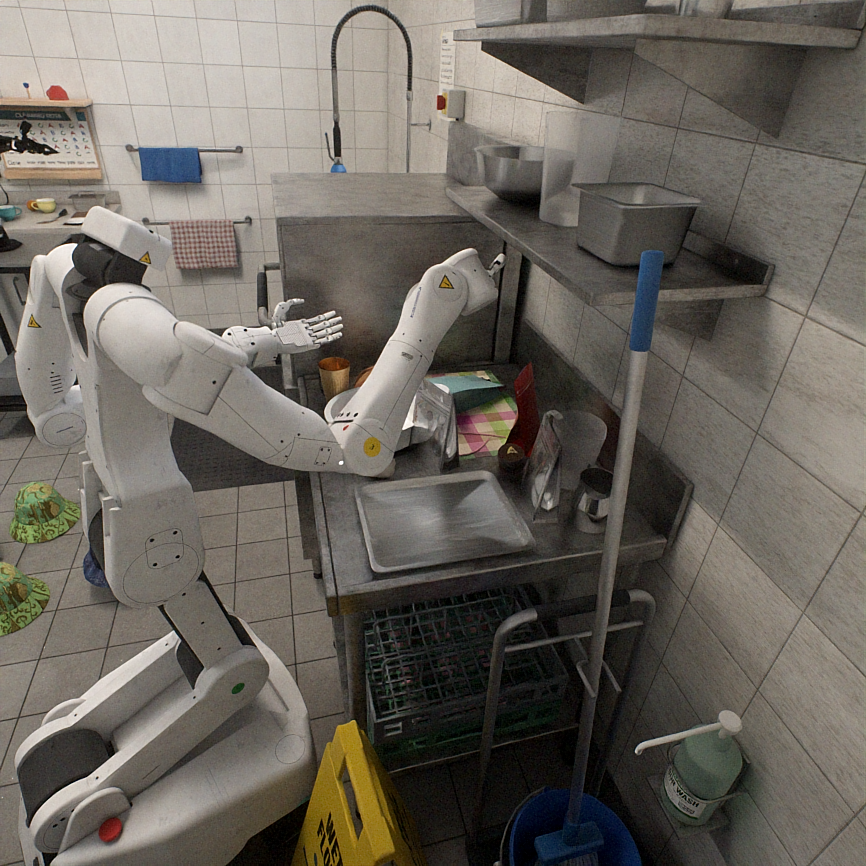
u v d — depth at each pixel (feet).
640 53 2.384
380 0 10.196
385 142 11.451
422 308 3.045
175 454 9.204
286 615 6.699
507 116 5.752
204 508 8.182
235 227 11.598
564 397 5.045
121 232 2.537
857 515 2.551
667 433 3.794
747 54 2.496
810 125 2.579
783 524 2.950
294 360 5.513
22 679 5.894
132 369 2.279
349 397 4.918
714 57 2.468
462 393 5.051
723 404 3.275
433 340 3.072
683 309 3.144
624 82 3.858
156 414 2.995
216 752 4.166
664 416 3.806
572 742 5.230
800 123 2.626
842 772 2.760
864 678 2.599
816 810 2.932
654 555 3.858
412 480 4.186
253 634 5.187
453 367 5.882
